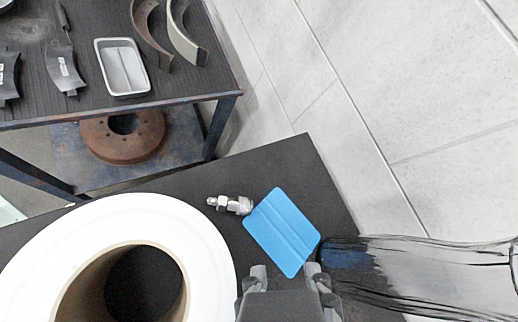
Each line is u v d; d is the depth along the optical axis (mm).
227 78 618
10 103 420
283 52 568
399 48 330
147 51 527
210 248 170
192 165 1310
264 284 168
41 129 1117
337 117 467
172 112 1087
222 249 173
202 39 643
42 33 491
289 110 608
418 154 343
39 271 134
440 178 325
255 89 744
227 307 159
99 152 839
